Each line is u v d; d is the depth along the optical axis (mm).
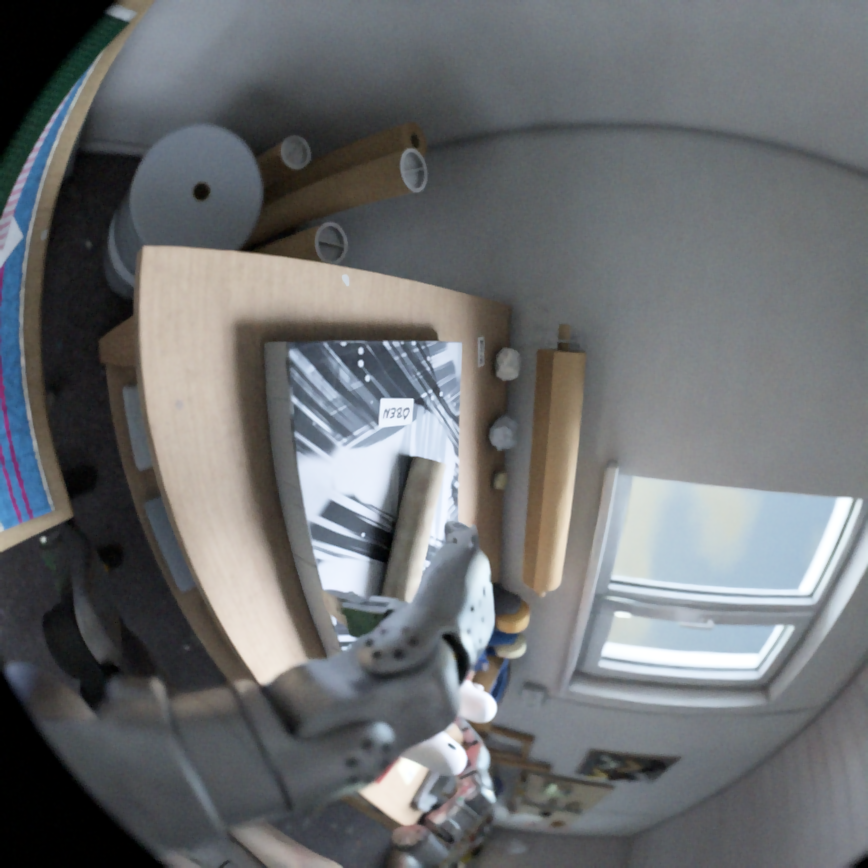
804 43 160
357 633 187
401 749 96
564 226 727
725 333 661
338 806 1052
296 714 75
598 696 1016
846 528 714
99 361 424
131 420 419
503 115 625
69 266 268
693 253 645
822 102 273
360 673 111
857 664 613
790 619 787
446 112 606
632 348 742
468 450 662
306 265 254
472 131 702
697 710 890
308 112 507
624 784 1163
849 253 492
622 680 1076
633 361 748
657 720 961
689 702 910
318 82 408
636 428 778
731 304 642
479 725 822
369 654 121
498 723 1271
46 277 204
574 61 409
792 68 234
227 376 200
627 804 1243
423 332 460
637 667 1049
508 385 862
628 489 922
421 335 457
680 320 691
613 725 1038
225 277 182
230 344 198
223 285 182
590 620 1063
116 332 266
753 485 703
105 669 107
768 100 354
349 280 310
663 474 778
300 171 642
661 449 768
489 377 724
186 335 161
